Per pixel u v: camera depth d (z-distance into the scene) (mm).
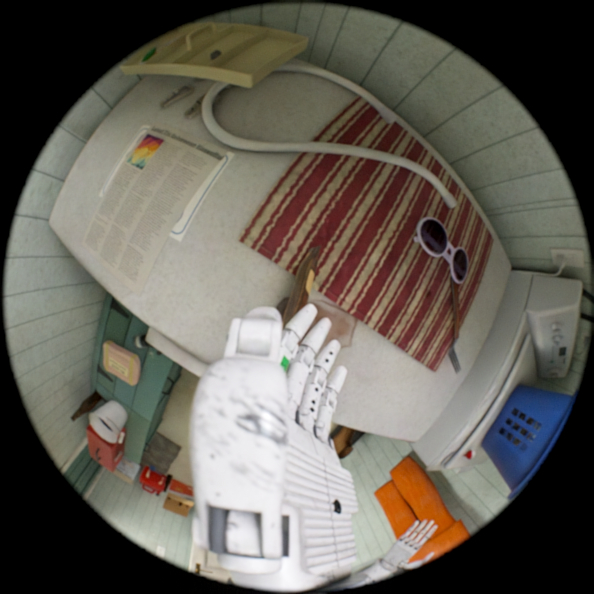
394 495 691
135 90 153
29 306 180
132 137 181
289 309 212
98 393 578
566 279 192
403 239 266
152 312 232
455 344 308
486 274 313
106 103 140
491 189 287
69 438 362
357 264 260
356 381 291
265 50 136
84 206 183
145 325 590
